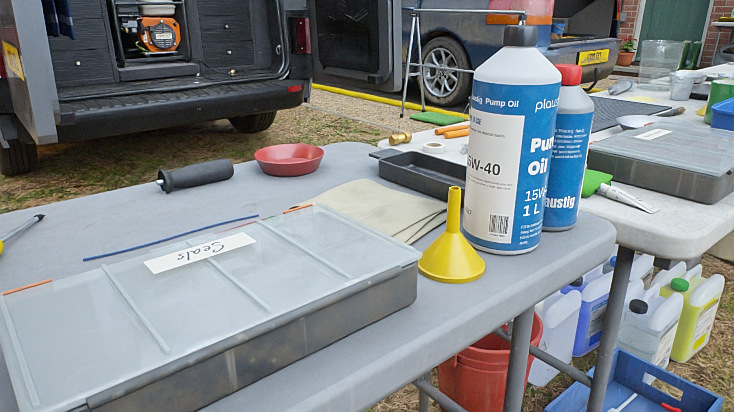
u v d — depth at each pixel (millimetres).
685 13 6769
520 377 700
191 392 334
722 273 2050
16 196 2879
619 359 1422
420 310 456
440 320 442
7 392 363
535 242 554
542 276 518
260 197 716
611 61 5030
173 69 3184
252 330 348
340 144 973
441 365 1299
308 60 3413
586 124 560
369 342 414
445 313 451
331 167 841
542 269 524
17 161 3039
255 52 3524
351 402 377
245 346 352
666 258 662
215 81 3104
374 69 2839
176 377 324
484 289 488
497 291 485
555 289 545
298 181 777
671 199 757
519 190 520
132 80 3108
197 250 444
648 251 673
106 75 2980
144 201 703
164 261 425
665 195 773
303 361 392
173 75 3193
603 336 837
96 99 2726
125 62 3113
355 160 877
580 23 5349
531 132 498
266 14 3488
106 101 2720
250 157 3569
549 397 1408
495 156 514
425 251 528
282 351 375
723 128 991
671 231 654
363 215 638
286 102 3293
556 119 556
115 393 296
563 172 575
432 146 987
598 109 1347
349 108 5128
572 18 5401
